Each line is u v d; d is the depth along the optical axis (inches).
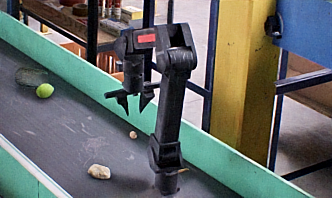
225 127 124.52
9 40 122.21
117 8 174.52
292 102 187.55
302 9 112.71
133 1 261.44
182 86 75.83
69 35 166.77
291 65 161.96
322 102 156.47
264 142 126.37
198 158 86.72
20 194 85.65
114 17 175.68
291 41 115.92
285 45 117.15
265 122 124.81
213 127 127.09
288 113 181.31
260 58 119.06
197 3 263.09
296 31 114.64
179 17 247.01
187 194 80.67
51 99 101.64
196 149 86.71
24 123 94.46
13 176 86.28
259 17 115.93
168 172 79.88
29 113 97.24
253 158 126.13
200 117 176.79
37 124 94.40
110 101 99.98
